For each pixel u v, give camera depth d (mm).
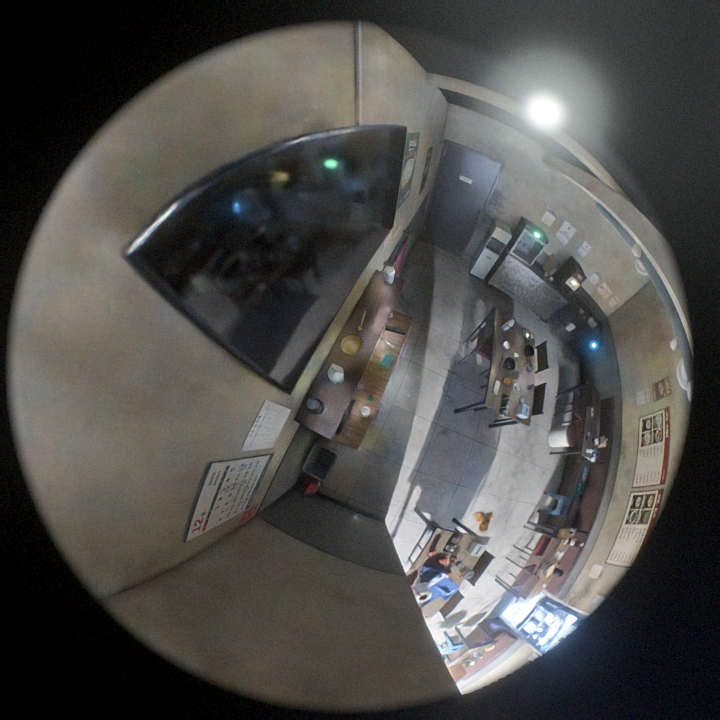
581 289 1773
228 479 541
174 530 287
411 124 516
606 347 1575
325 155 217
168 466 278
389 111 324
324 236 374
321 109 179
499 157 1116
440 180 1999
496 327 1814
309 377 998
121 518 124
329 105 179
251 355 334
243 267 226
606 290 1260
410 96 300
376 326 1189
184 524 333
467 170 1609
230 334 262
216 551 478
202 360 322
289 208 239
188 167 108
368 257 732
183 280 150
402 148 440
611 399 1251
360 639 243
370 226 587
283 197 213
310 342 575
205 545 451
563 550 723
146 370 201
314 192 262
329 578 639
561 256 1699
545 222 1484
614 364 1314
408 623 346
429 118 632
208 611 161
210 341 326
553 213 1252
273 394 688
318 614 359
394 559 1006
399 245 1809
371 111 275
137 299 151
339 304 669
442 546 1134
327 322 637
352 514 1705
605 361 1579
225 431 472
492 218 2092
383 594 581
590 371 1996
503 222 2028
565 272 1703
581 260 1407
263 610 287
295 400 935
